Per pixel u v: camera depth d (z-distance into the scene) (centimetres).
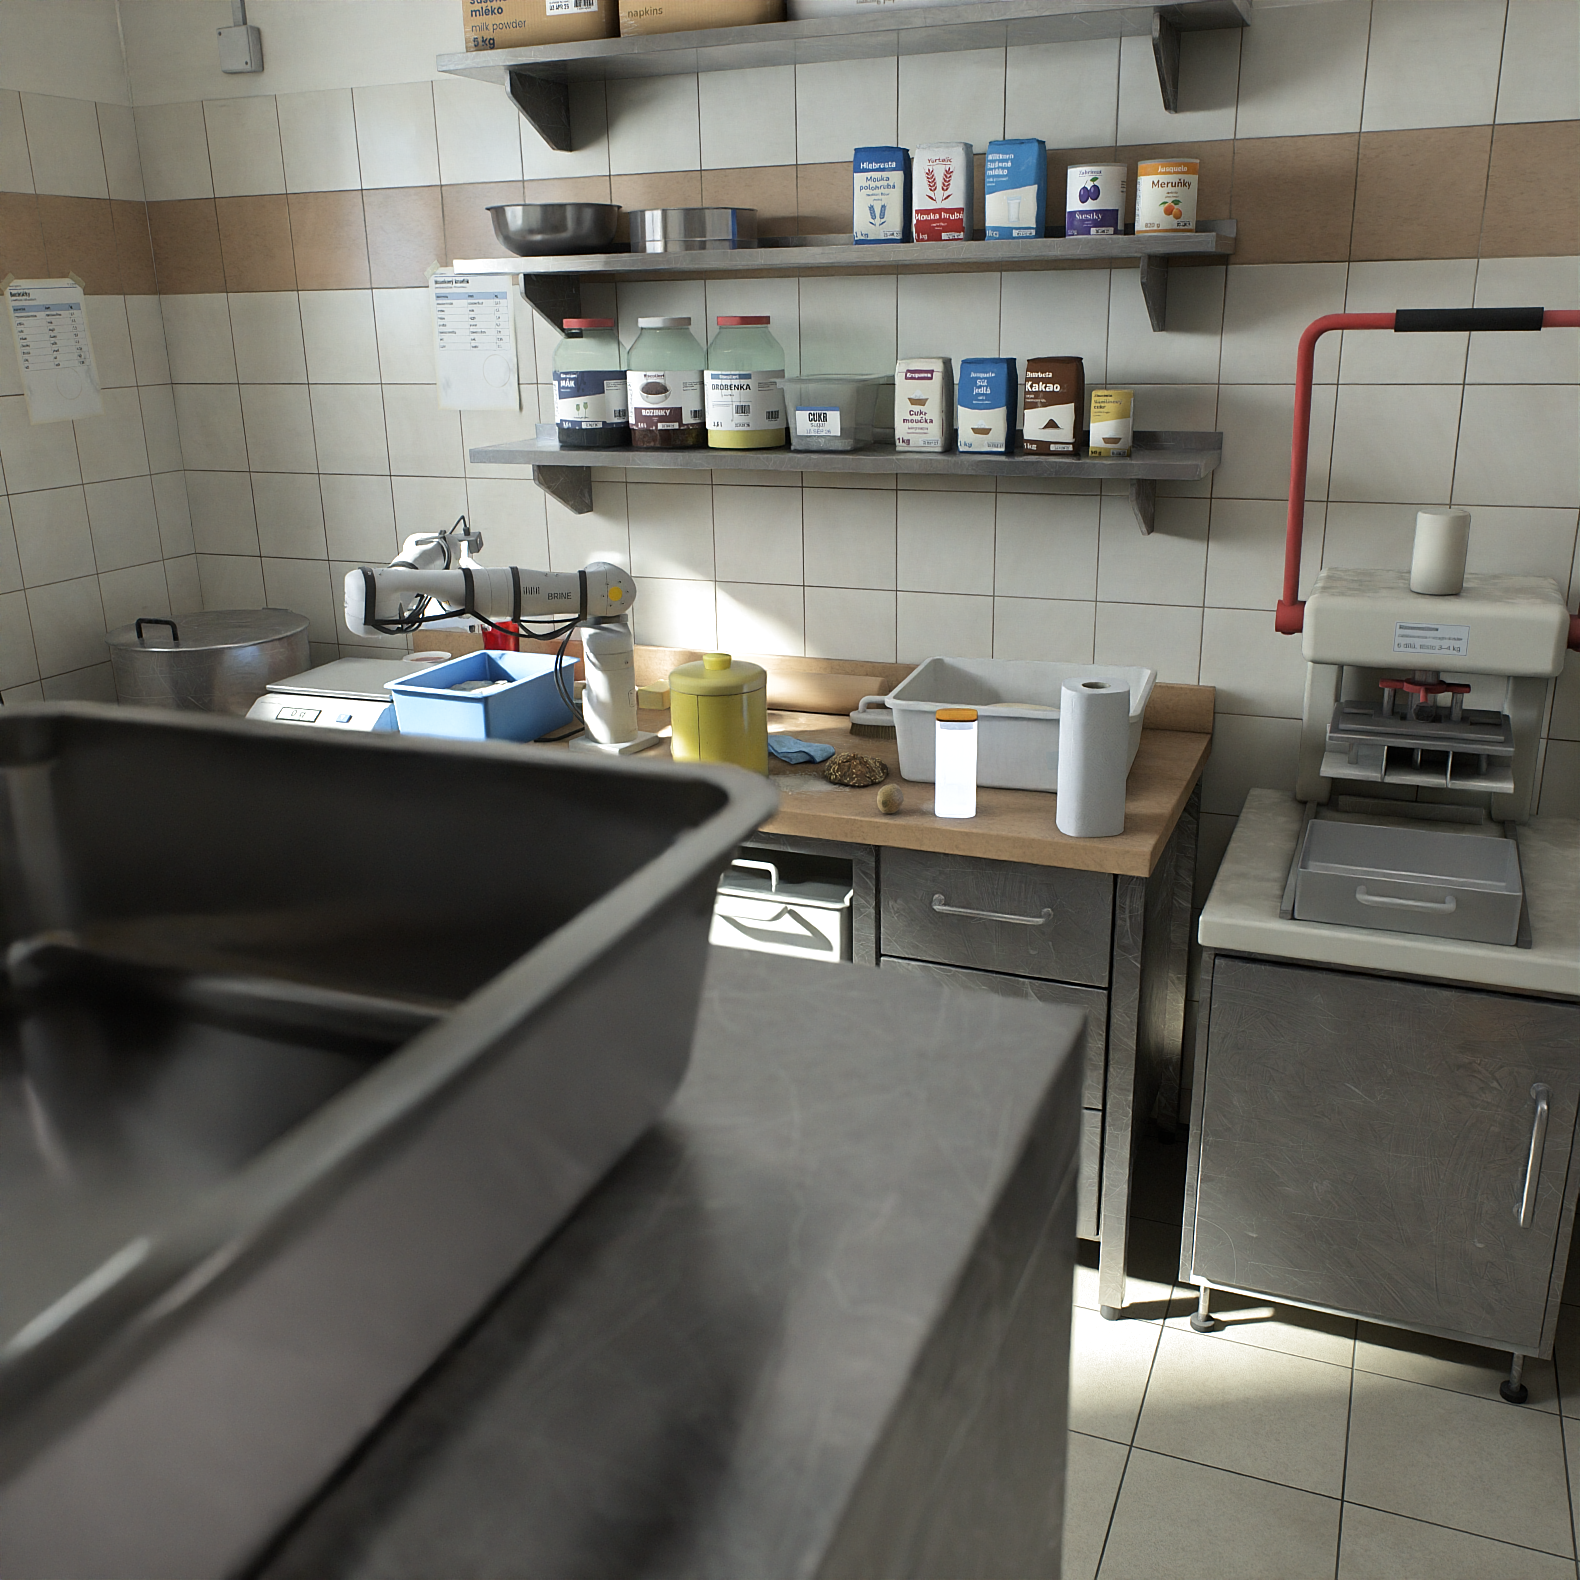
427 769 49.1
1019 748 252.4
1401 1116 226.6
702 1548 29.9
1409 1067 223.9
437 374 331.2
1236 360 268.5
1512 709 258.2
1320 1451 227.4
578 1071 37.0
